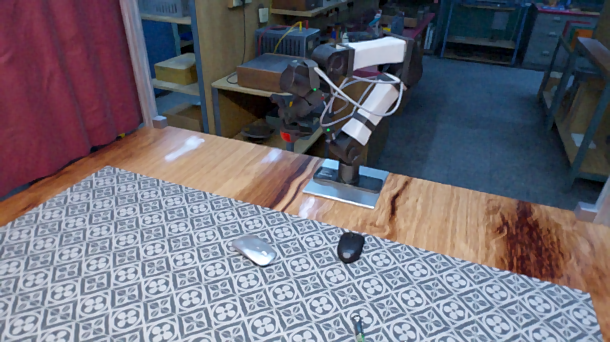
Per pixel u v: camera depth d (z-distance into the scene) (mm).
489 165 3071
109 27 1249
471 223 1004
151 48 3865
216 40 1907
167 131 1430
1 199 2499
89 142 1297
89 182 1119
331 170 1180
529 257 899
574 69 5438
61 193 1068
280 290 793
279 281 814
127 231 938
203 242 912
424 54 6144
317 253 891
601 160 2792
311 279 822
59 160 1176
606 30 2917
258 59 1971
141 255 869
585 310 769
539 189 2784
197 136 1401
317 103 948
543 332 722
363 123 1042
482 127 3716
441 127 3688
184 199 1060
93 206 1021
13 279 797
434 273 846
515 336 713
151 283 799
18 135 1053
